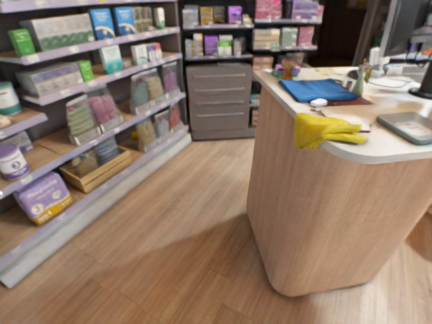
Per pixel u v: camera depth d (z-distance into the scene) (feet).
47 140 5.038
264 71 3.627
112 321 3.712
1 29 3.942
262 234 4.337
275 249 3.653
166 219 5.527
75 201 5.123
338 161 2.231
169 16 6.269
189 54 6.888
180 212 5.704
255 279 4.300
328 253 3.187
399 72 3.486
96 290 4.137
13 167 3.803
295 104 2.569
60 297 4.012
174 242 5.000
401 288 4.022
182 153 7.846
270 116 3.346
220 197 6.113
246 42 7.722
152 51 5.795
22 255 4.300
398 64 7.665
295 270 3.424
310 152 2.371
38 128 5.037
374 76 3.422
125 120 5.786
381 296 3.933
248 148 8.041
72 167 5.744
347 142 1.894
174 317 3.776
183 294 4.092
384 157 1.746
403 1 2.346
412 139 1.855
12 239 4.264
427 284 4.040
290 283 3.662
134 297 4.045
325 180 2.398
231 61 7.607
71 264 4.558
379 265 3.718
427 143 1.840
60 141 4.989
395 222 2.998
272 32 6.743
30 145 4.660
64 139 5.058
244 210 5.728
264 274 4.377
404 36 2.533
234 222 5.428
